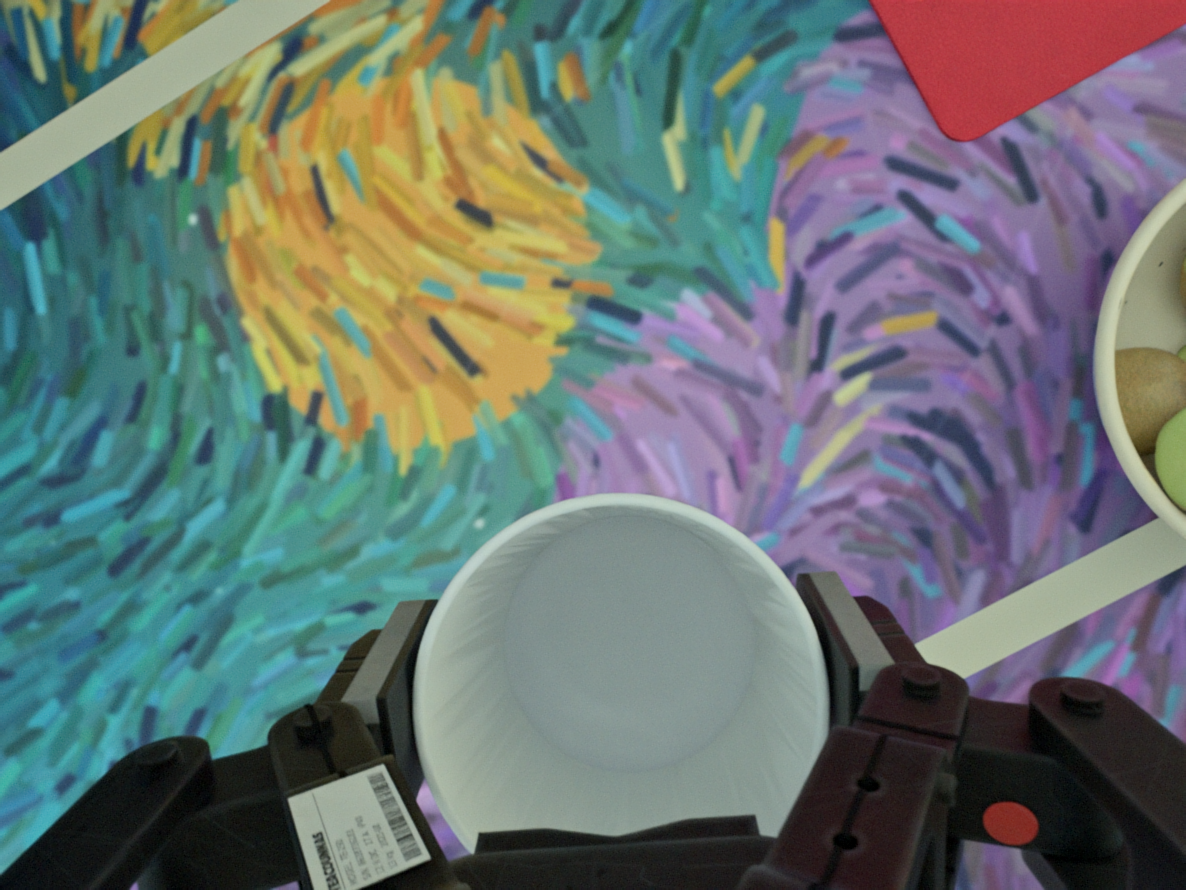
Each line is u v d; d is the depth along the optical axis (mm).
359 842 83
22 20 525
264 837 110
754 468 495
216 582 522
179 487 522
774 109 490
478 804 142
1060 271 480
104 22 521
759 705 180
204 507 521
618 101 497
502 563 158
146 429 523
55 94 524
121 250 523
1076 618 482
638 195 497
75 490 528
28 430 530
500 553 144
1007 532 484
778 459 494
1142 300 470
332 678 137
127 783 105
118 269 523
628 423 500
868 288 488
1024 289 481
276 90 513
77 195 524
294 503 517
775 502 494
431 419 509
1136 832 88
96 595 528
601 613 213
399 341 510
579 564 213
